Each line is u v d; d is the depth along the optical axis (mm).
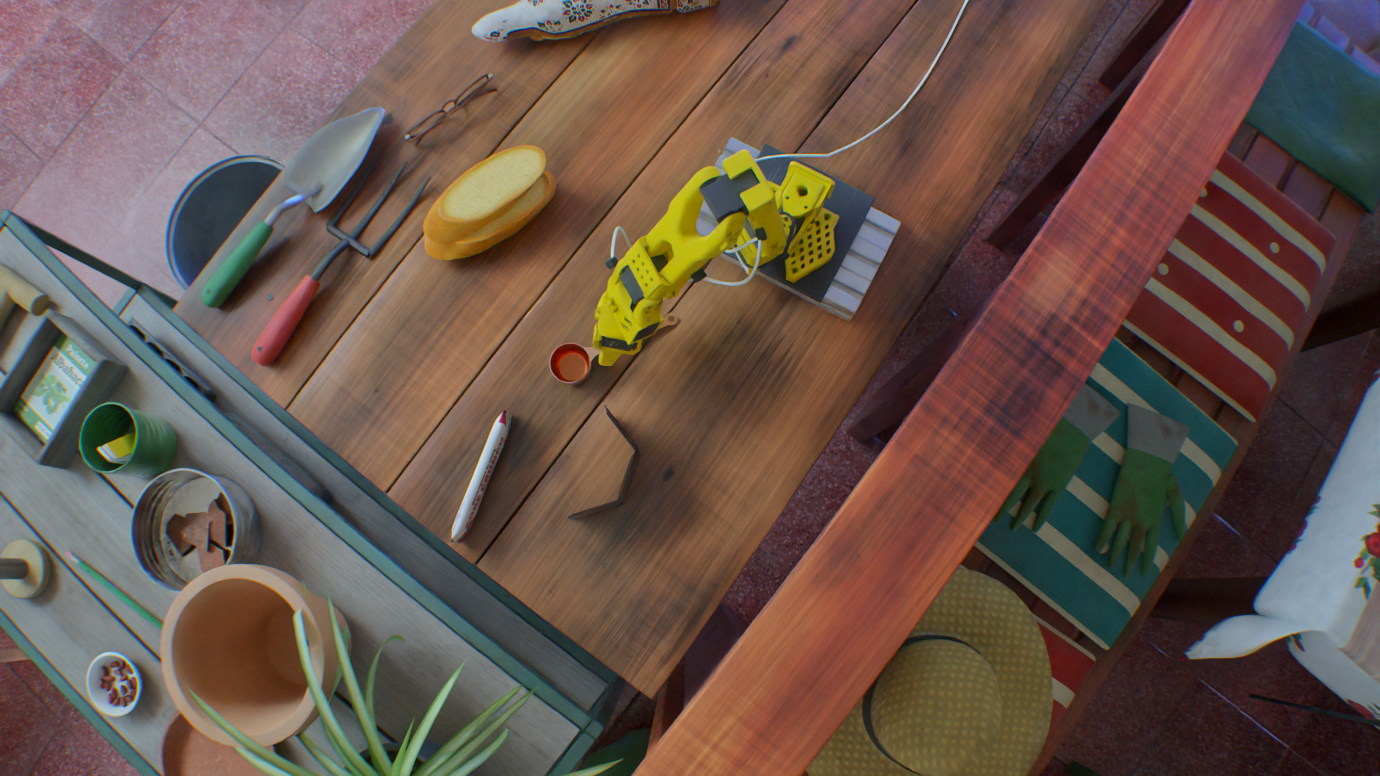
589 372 976
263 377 989
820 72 1051
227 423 947
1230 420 1294
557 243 1015
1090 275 852
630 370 991
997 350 839
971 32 1063
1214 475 1244
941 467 821
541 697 902
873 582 804
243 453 945
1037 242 857
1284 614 1009
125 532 926
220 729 744
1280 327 1275
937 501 816
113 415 899
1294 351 1313
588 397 986
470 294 1005
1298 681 1648
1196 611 1397
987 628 1193
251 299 1004
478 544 960
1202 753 1626
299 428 1279
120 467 853
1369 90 1380
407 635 911
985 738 1083
